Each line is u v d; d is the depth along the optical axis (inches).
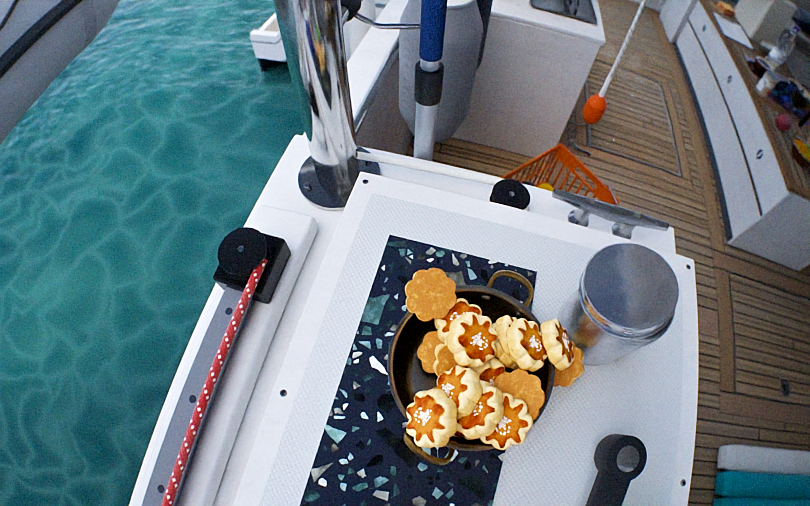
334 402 14.01
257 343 15.71
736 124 56.19
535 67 47.72
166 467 12.41
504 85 52.00
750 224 50.04
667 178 61.94
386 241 17.25
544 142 59.09
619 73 75.87
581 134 65.91
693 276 16.57
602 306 11.49
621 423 13.58
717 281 52.57
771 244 51.14
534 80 49.62
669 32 85.65
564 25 41.73
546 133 57.33
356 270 16.61
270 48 117.72
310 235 18.52
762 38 59.50
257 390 15.92
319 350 15.03
